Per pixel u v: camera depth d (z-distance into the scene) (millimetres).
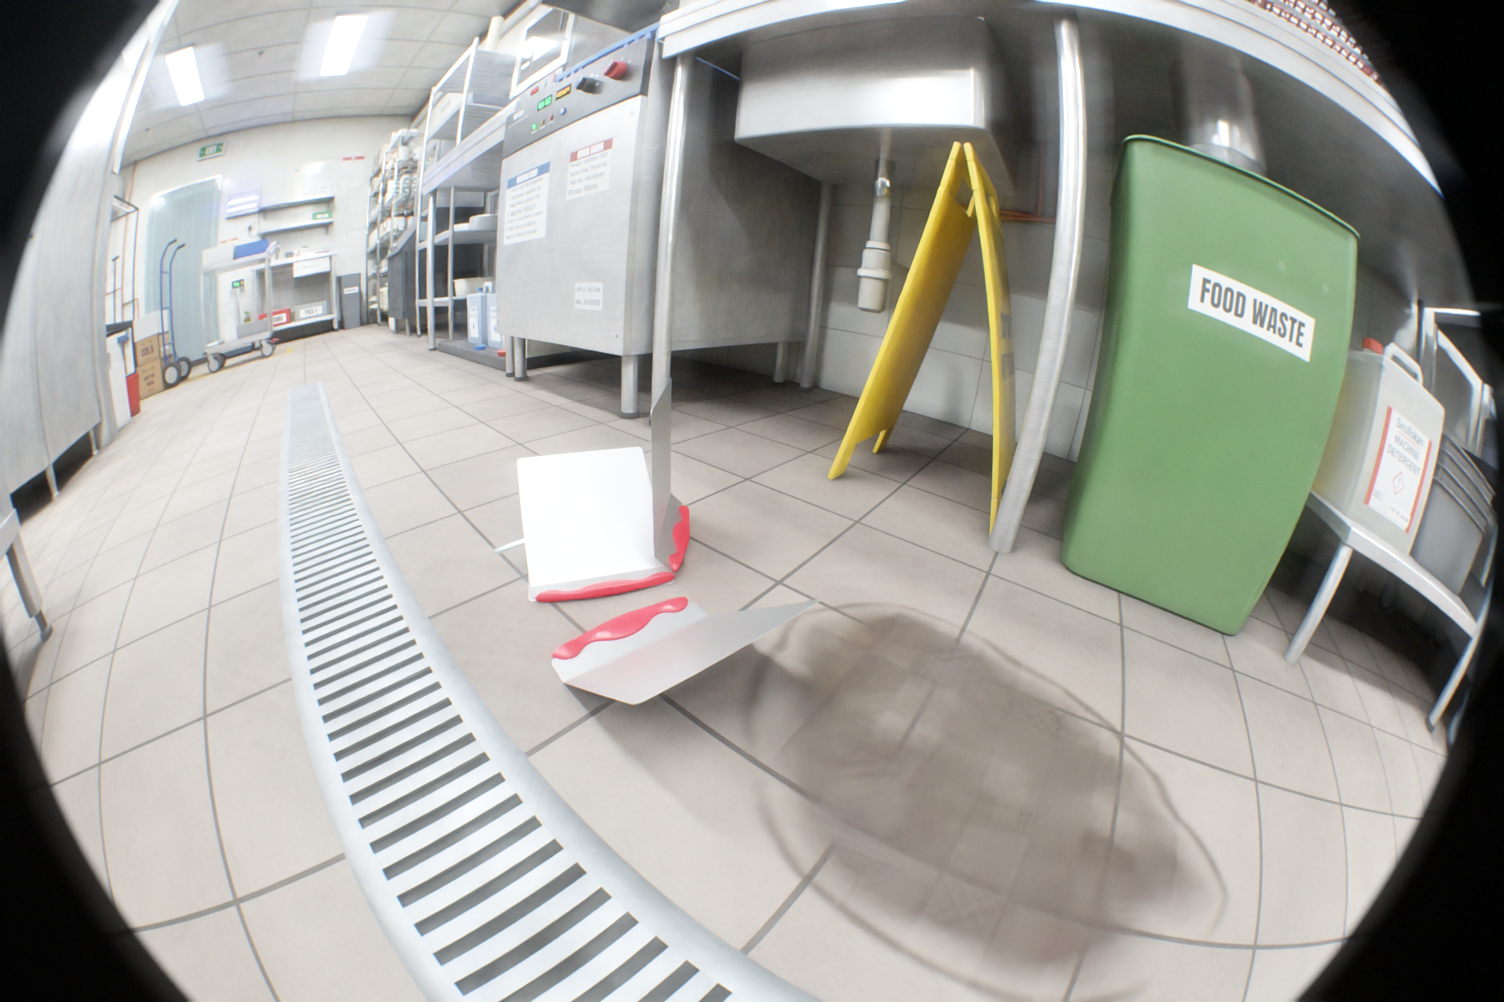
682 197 876
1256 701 276
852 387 1432
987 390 1170
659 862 220
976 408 1204
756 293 1177
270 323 2359
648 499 553
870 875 215
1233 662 345
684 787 275
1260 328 289
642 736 311
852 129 640
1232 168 237
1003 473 654
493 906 165
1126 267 410
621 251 834
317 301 3622
